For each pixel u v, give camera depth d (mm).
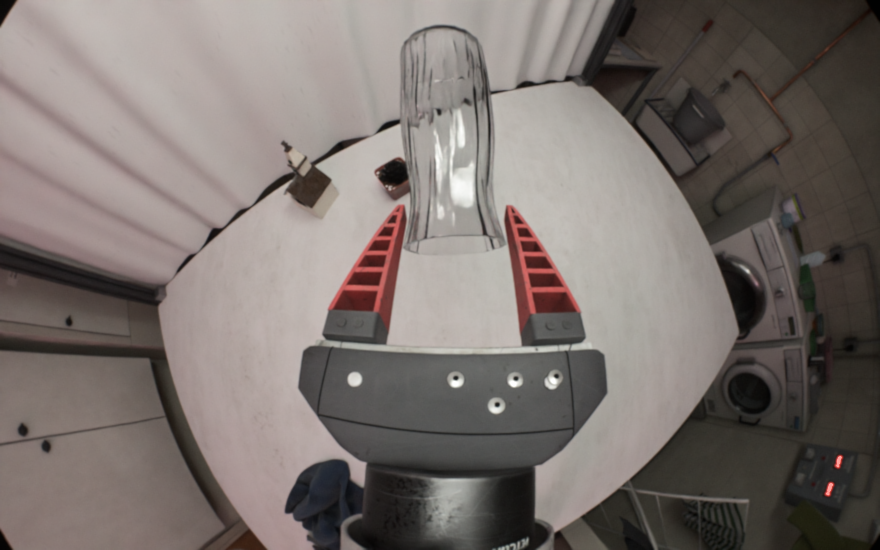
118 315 441
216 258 533
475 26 394
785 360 370
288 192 448
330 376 89
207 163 362
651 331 494
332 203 557
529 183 571
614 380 472
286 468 423
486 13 366
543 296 116
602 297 513
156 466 327
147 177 255
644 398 458
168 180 309
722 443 668
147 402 449
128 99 114
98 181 149
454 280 521
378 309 110
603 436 442
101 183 158
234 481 396
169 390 691
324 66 359
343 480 400
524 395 83
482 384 86
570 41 497
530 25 410
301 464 428
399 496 52
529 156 589
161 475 323
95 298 331
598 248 538
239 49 212
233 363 476
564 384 84
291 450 435
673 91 861
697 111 653
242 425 441
